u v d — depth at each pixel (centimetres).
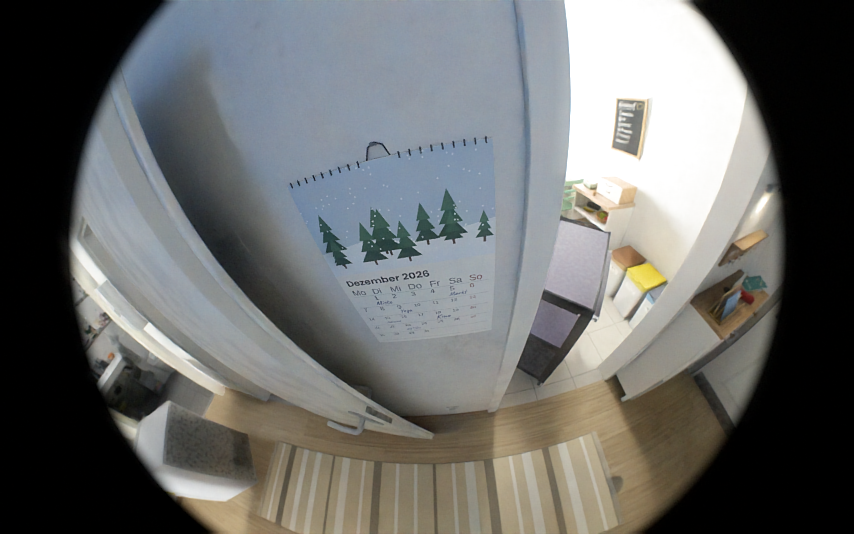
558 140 22.0
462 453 100.1
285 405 137.5
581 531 39.9
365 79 19.3
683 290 54.9
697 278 47.6
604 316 153.3
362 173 25.5
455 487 82.0
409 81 19.8
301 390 40.5
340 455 104.4
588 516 45.6
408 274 36.1
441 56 18.1
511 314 44.8
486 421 115.1
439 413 117.9
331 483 86.4
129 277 29.2
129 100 6.0
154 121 16.1
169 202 12.1
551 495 64.1
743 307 35.3
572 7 77.1
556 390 119.0
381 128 22.9
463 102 21.3
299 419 127.4
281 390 55.7
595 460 71.1
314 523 61.0
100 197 9.2
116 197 8.7
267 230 30.9
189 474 40.2
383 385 76.2
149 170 9.7
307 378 30.2
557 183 25.5
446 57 18.2
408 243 32.2
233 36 13.2
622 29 86.3
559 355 89.8
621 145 144.7
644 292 119.9
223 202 27.1
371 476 91.9
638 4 48.9
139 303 59.5
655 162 111.9
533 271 35.4
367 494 81.4
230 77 16.3
